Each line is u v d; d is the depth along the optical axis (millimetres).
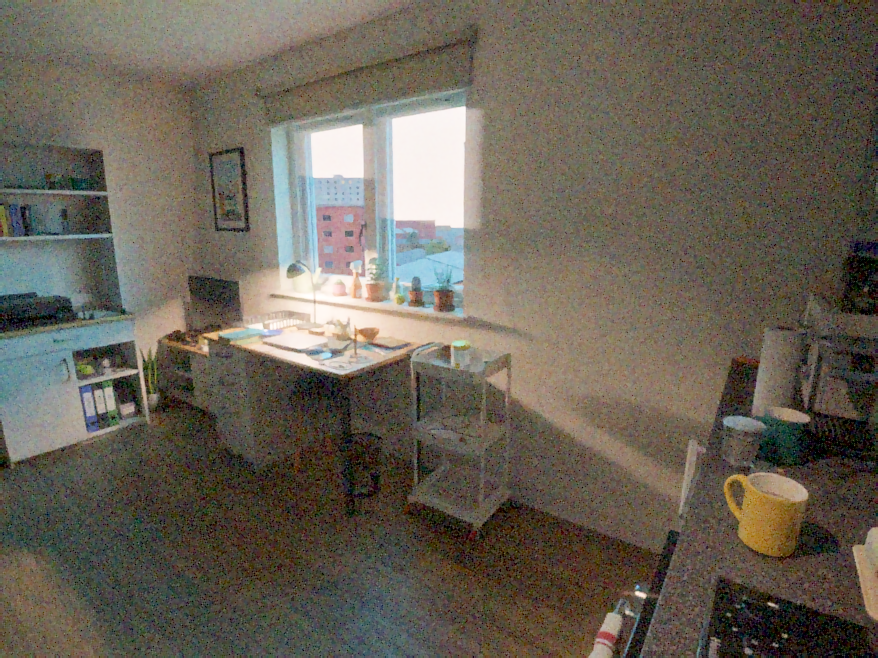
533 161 1962
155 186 3361
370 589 1736
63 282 2970
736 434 868
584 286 1930
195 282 3459
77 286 3039
